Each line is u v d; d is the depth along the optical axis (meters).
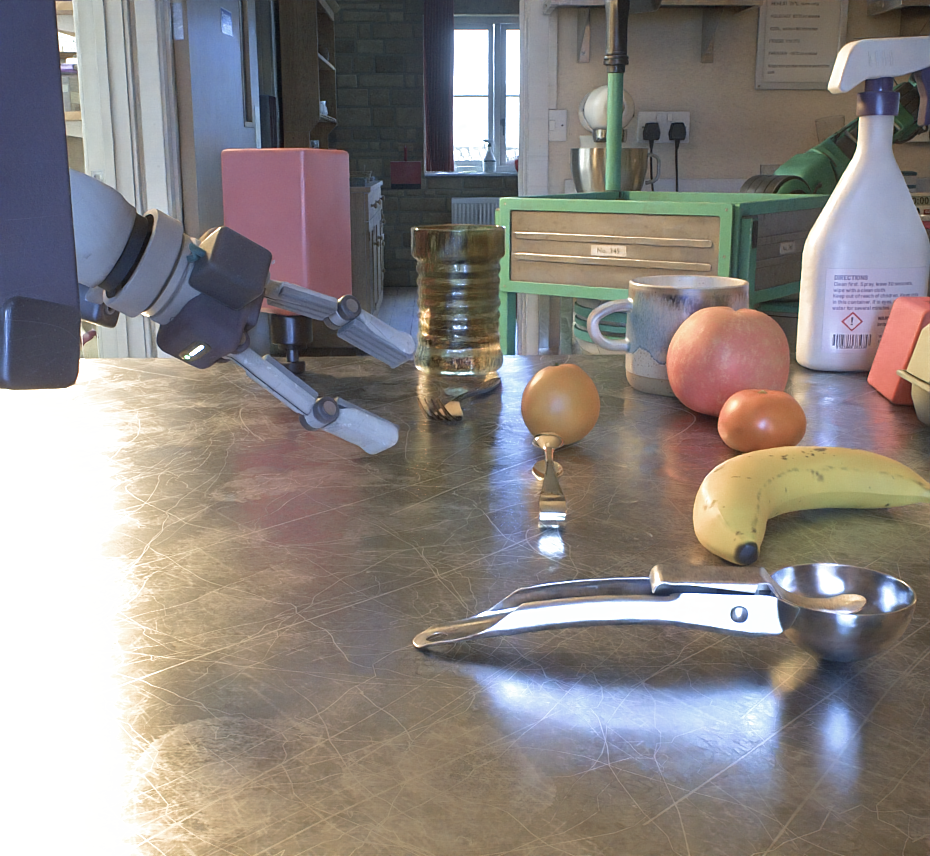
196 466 0.684
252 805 0.328
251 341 4.206
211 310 0.487
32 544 0.548
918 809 0.325
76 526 0.574
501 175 9.460
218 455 0.709
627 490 0.633
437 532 0.564
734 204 1.853
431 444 0.734
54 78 0.284
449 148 9.320
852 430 0.768
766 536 0.556
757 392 0.710
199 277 0.476
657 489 0.634
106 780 0.341
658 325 0.864
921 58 0.929
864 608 0.436
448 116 9.261
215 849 0.307
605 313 0.887
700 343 0.775
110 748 0.360
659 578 0.418
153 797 0.332
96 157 3.240
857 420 0.796
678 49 3.256
